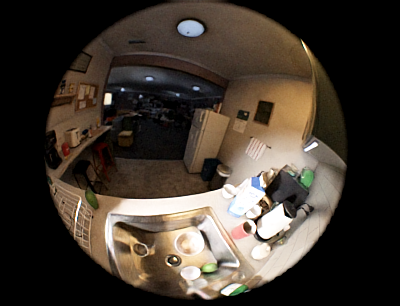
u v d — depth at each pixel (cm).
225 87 170.2
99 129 81.0
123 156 177.3
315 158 32.9
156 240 26.8
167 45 64.6
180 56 101.3
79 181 40.4
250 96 119.8
